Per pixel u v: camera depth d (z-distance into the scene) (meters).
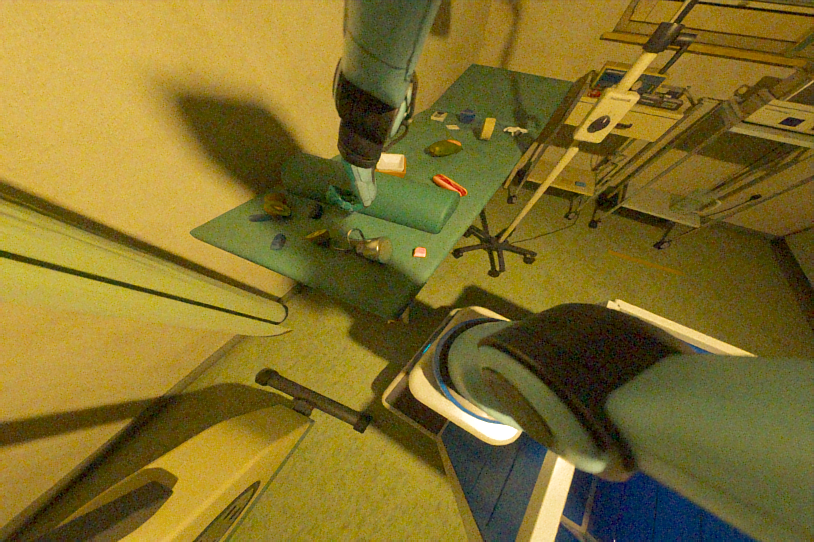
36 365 0.450
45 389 0.482
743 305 1.211
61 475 0.613
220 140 0.498
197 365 0.803
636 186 1.434
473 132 0.933
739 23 0.938
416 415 0.667
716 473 0.075
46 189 0.349
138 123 0.389
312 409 0.749
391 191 0.512
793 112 0.818
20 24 0.271
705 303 1.201
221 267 0.670
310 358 0.900
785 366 0.080
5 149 0.305
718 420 0.074
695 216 1.278
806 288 1.251
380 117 0.233
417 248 0.502
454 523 0.656
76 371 0.511
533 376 0.129
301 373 0.865
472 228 1.285
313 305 1.038
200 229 0.510
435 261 0.504
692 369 0.102
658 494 0.474
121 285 0.277
